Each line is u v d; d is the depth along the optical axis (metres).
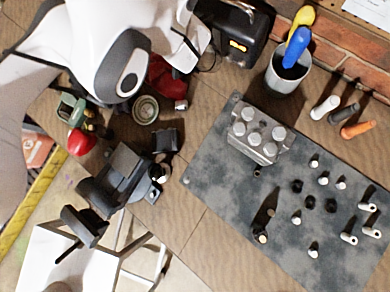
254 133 0.490
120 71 0.263
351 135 0.546
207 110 0.655
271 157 0.489
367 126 0.479
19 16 0.848
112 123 0.707
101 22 0.230
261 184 0.593
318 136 0.588
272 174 0.592
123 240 1.562
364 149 0.564
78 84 0.296
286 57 0.453
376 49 0.465
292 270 0.550
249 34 0.505
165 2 0.290
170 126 0.669
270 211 0.562
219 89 0.658
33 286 0.718
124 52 0.257
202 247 0.601
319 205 0.560
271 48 0.647
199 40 0.419
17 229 1.677
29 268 0.730
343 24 0.435
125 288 1.510
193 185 0.626
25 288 0.722
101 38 0.241
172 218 0.627
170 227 0.625
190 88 0.676
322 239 0.548
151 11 0.264
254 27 0.503
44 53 0.299
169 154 0.657
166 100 0.684
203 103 0.661
